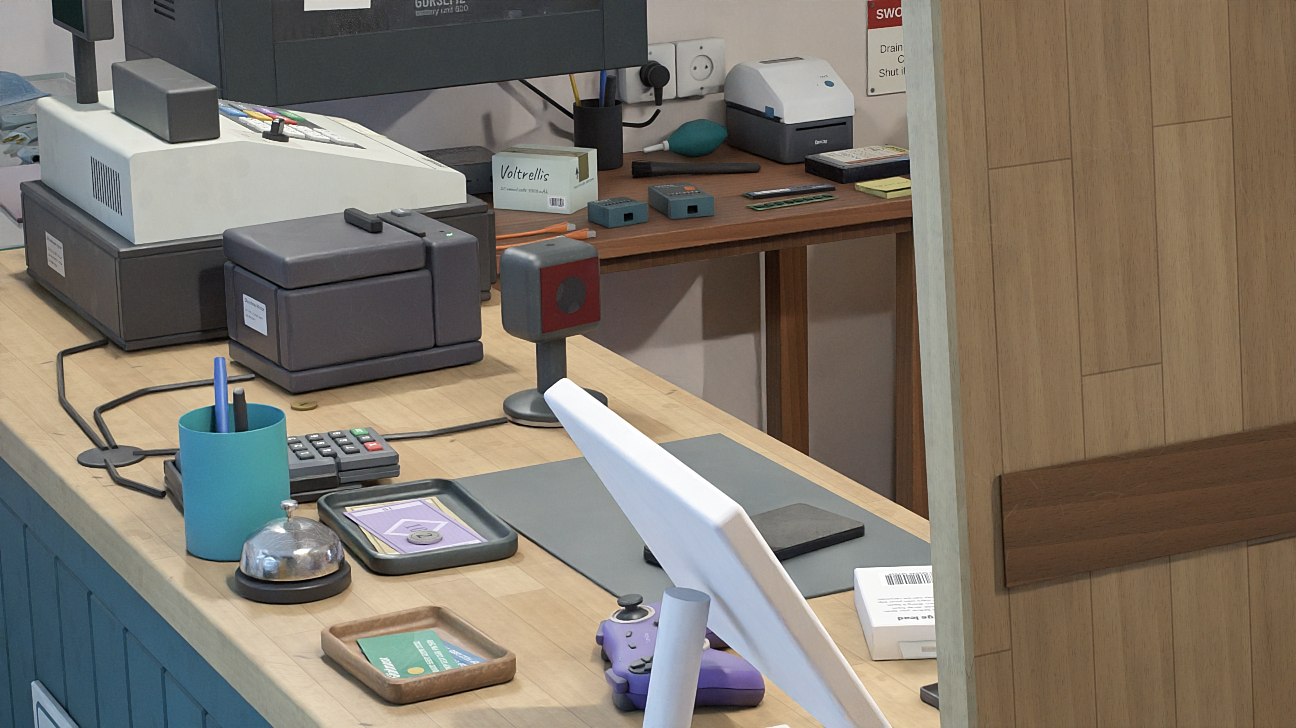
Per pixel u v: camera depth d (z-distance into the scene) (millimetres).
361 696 2063
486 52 4137
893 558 2293
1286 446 1412
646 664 2023
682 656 1830
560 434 2621
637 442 1798
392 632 2158
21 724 2892
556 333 2630
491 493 2463
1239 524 1407
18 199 3519
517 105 4661
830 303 4983
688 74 4734
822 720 1814
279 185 2935
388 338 2779
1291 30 1385
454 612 2161
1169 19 1356
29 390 2788
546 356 2656
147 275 2885
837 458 5058
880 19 4897
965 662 1358
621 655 2050
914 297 4470
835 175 4506
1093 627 1381
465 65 4129
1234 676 1419
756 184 4506
